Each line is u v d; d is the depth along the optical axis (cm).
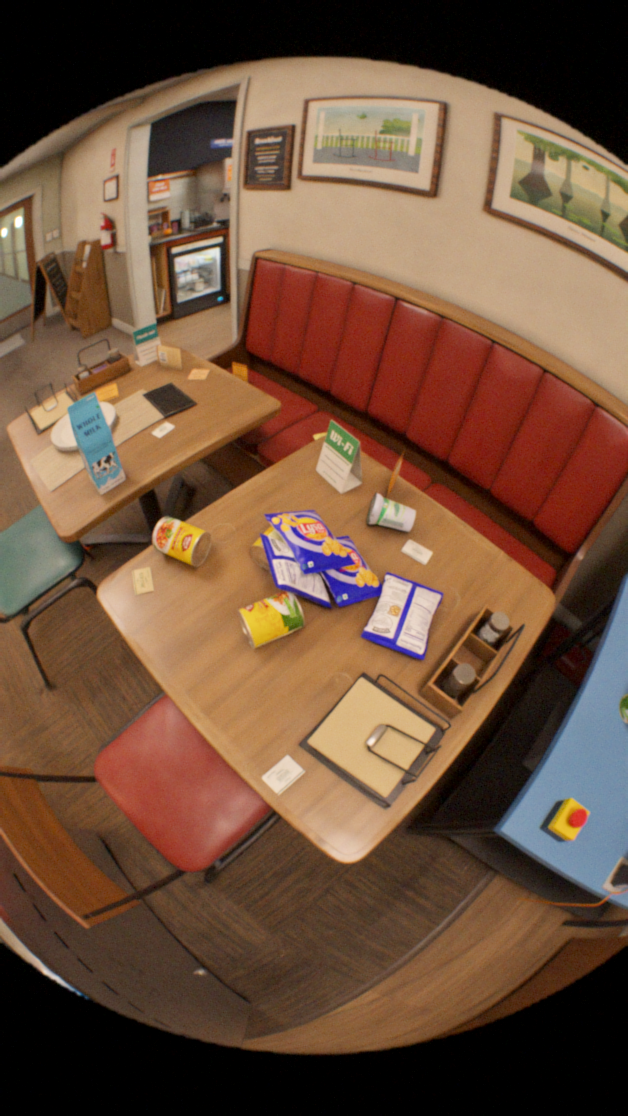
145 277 264.0
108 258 263.3
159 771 85.0
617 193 44.0
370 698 71.1
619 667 77.0
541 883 83.9
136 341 130.1
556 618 169.4
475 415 128.7
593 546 136.3
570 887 80.2
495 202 81.1
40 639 148.8
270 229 149.9
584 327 92.4
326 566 78.2
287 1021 59.6
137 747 88.5
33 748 120.8
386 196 105.3
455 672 66.4
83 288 276.8
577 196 58.1
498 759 113.1
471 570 91.2
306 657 77.3
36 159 136.1
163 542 83.2
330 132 89.8
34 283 273.6
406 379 140.0
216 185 252.6
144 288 271.5
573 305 90.3
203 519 95.0
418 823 119.8
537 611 85.6
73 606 159.8
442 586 88.3
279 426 163.2
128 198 191.4
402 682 75.3
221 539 91.9
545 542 138.3
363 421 172.9
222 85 72.6
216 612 81.5
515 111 37.2
